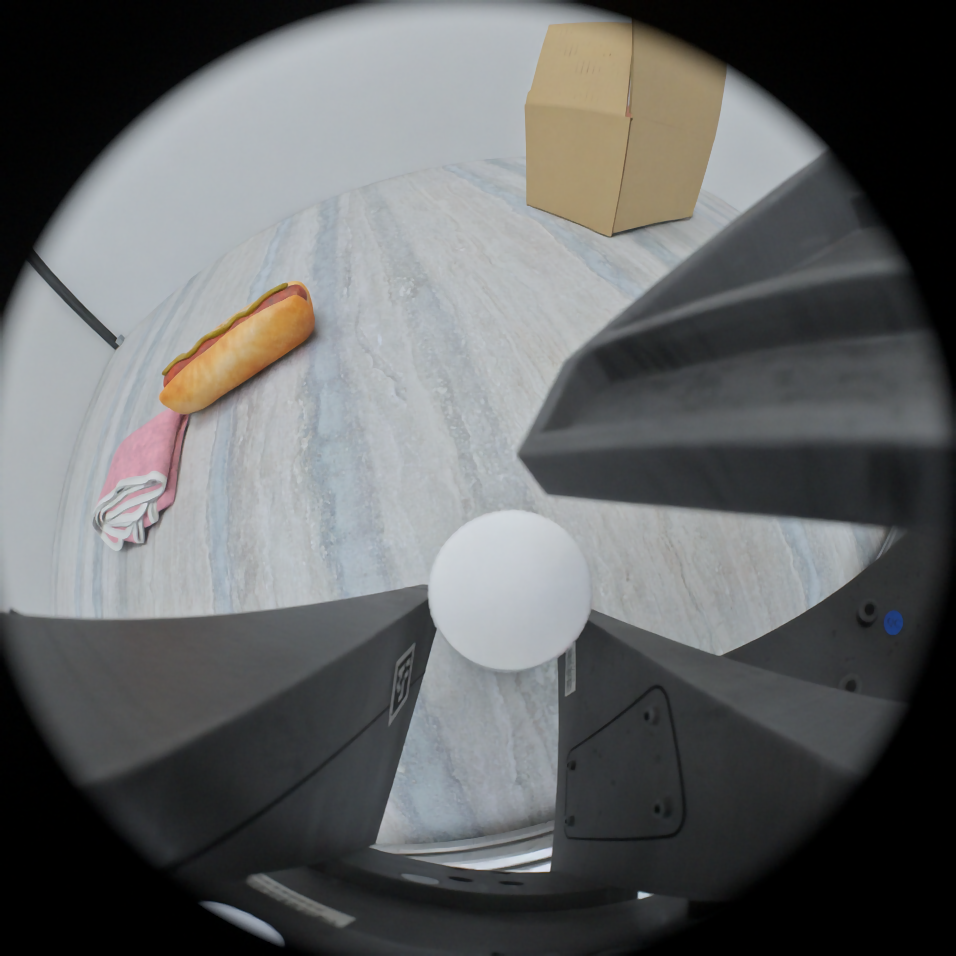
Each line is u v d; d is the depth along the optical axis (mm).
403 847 80
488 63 189
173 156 147
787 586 107
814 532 112
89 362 299
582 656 60
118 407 254
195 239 326
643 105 90
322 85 170
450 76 212
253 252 341
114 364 338
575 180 197
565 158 181
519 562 51
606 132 129
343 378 185
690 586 119
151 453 160
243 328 162
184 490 172
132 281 299
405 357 185
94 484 206
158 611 140
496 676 116
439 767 102
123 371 300
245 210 336
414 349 187
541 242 229
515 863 63
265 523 154
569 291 196
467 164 392
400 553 141
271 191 329
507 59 180
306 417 177
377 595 60
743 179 242
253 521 155
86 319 262
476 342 183
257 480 165
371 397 176
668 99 81
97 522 141
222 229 344
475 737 107
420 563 138
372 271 235
